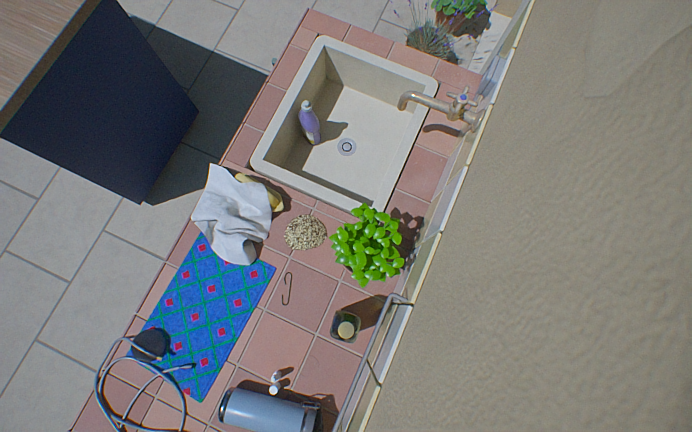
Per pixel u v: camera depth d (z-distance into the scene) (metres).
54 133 1.275
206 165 2.016
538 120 0.450
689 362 0.141
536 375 0.232
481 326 0.349
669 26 0.253
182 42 2.195
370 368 0.832
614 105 0.284
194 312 0.980
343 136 1.287
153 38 2.201
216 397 0.936
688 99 0.206
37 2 1.170
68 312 1.834
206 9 2.248
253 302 0.987
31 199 1.968
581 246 0.245
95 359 1.784
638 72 0.270
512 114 0.594
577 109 0.349
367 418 0.646
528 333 0.262
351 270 0.916
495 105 0.776
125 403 0.932
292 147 1.277
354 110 1.310
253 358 0.957
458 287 0.474
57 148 1.311
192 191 1.981
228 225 0.973
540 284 0.276
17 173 2.002
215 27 2.219
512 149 0.506
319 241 1.019
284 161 1.264
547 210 0.318
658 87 0.238
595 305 0.207
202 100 2.106
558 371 0.213
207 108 2.094
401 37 2.206
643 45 0.274
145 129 1.687
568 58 0.441
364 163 1.264
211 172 1.058
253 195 0.971
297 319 0.980
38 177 1.997
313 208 1.055
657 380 0.151
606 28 0.358
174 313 0.979
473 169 0.710
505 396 0.256
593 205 0.252
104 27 1.275
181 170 2.009
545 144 0.392
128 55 1.419
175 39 2.200
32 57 1.124
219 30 2.215
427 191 1.064
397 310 0.794
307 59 1.149
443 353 0.420
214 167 1.052
